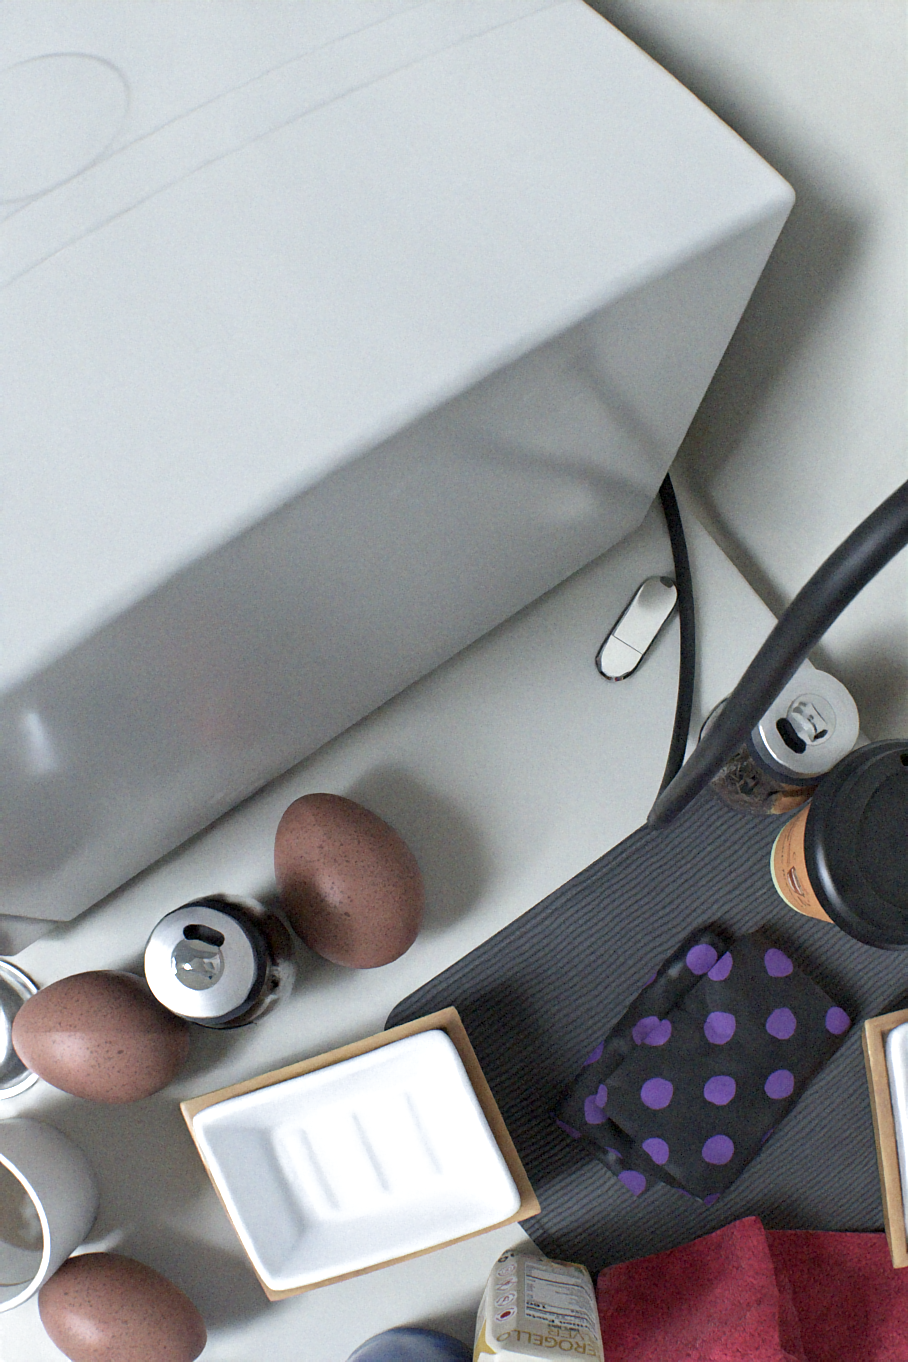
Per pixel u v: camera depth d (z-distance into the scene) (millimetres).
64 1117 455
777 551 533
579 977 479
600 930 485
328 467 250
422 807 499
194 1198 449
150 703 302
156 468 247
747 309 426
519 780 504
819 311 386
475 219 267
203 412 250
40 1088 457
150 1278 404
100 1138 453
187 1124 424
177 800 409
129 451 247
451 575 387
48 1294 390
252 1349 430
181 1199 448
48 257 262
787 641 169
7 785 281
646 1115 449
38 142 272
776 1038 458
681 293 288
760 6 299
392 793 500
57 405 250
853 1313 436
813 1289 437
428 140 274
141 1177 450
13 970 469
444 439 276
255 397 252
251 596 284
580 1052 471
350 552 304
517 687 515
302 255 263
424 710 510
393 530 310
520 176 272
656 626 517
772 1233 447
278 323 257
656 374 337
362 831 445
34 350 254
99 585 239
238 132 273
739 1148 446
